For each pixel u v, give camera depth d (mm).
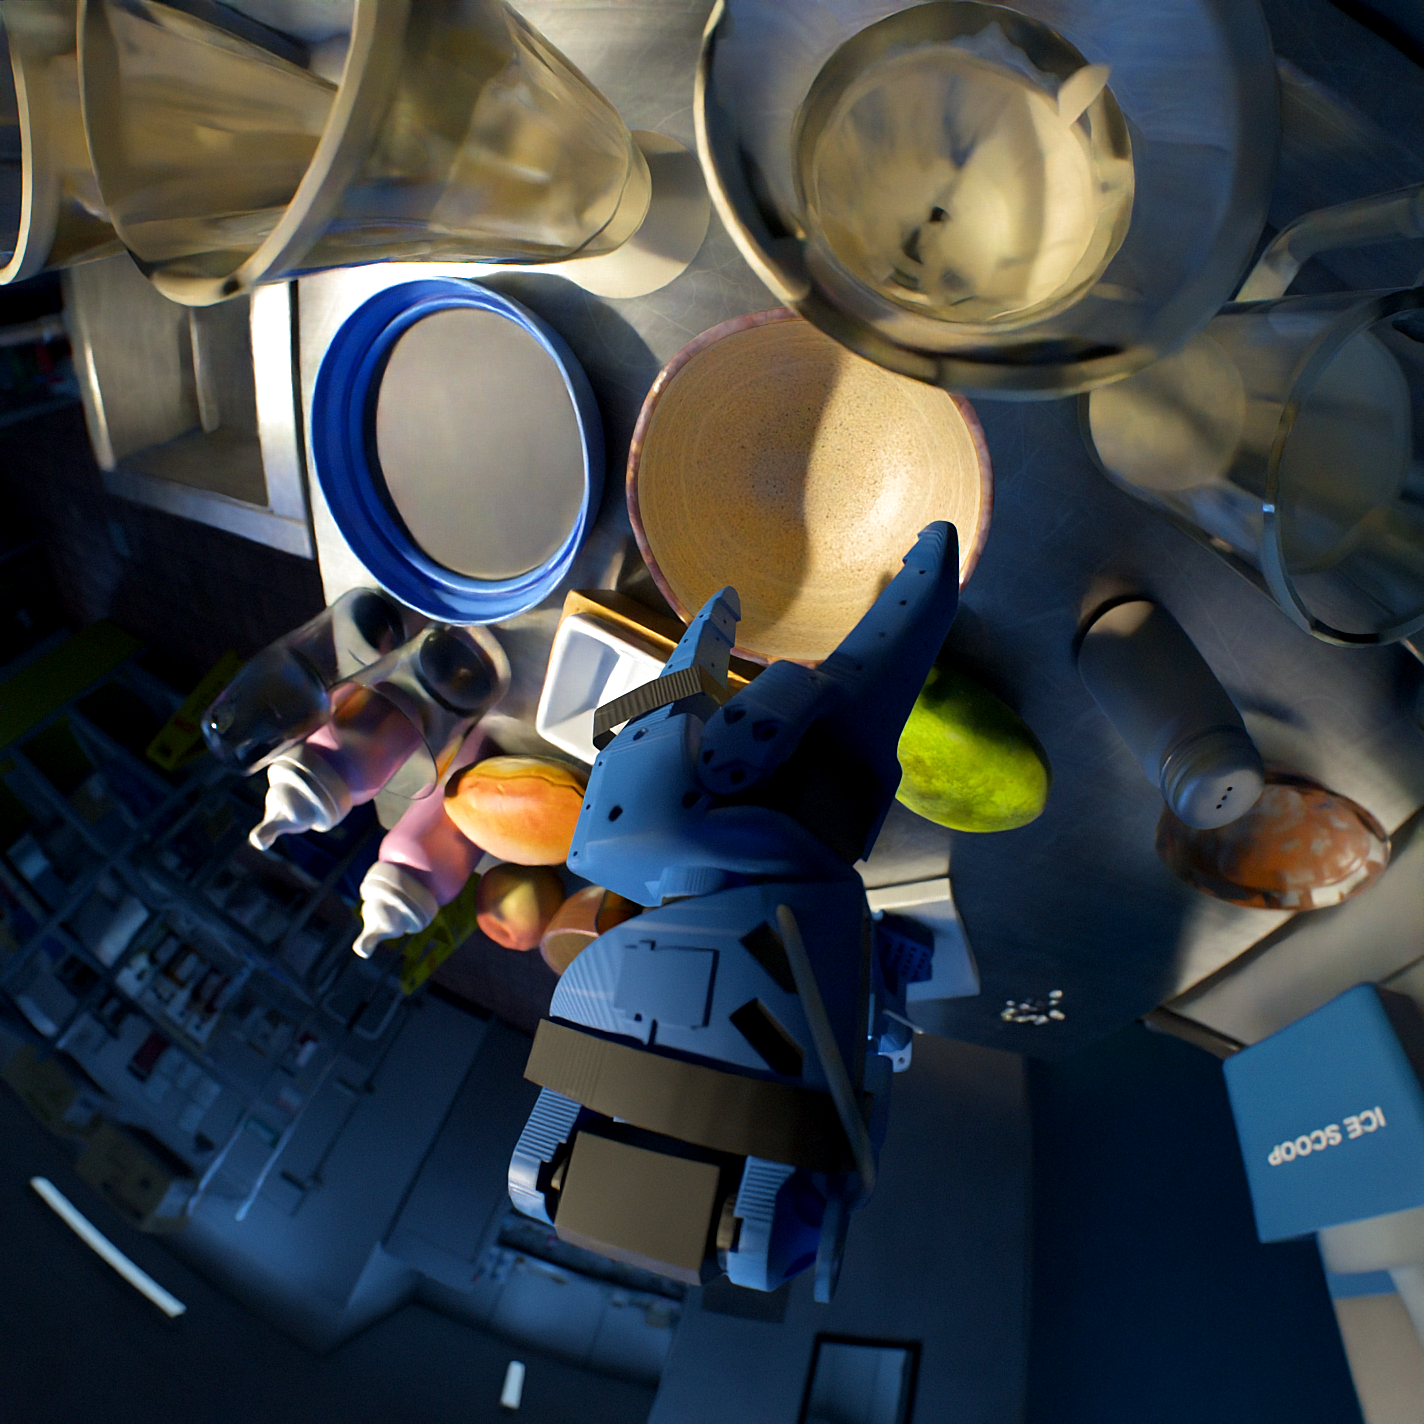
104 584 2058
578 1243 74
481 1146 3116
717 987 90
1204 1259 983
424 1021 3566
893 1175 1131
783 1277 64
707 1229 70
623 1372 3431
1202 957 339
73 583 2190
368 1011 3441
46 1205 1233
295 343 281
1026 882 340
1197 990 371
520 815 352
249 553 1590
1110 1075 1536
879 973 322
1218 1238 1033
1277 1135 189
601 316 206
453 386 235
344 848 1865
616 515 265
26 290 675
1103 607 222
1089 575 216
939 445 174
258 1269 1924
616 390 226
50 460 1605
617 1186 78
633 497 179
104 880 1432
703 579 217
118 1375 745
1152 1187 1200
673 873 111
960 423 143
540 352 219
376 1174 2662
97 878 1343
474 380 231
